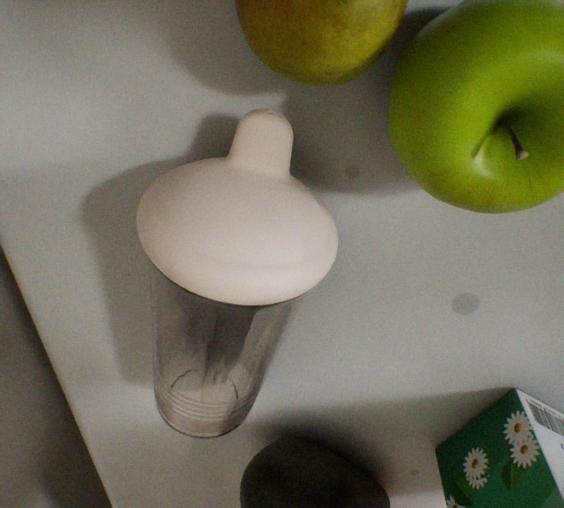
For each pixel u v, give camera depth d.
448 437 0.304
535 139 0.145
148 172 0.222
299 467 0.268
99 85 0.202
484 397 0.282
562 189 0.148
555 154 0.142
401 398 0.288
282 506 0.253
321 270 0.171
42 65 0.199
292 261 0.162
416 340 0.263
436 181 0.152
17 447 0.420
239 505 0.364
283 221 0.166
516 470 0.246
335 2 0.130
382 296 0.249
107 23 0.188
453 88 0.134
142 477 0.354
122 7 0.185
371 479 0.311
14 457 0.416
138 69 0.197
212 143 0.212
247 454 0.330
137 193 0.228
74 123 0.212
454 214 0.221
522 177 0.147
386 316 0.256
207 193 0.166
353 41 0.138
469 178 0.148
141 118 0.208
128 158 0.219
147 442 0.331
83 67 0.198
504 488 0.247
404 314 0.254
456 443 0.294
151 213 0.166
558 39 0.128
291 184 0.185
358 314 0.257
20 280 0.264
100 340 0.282
